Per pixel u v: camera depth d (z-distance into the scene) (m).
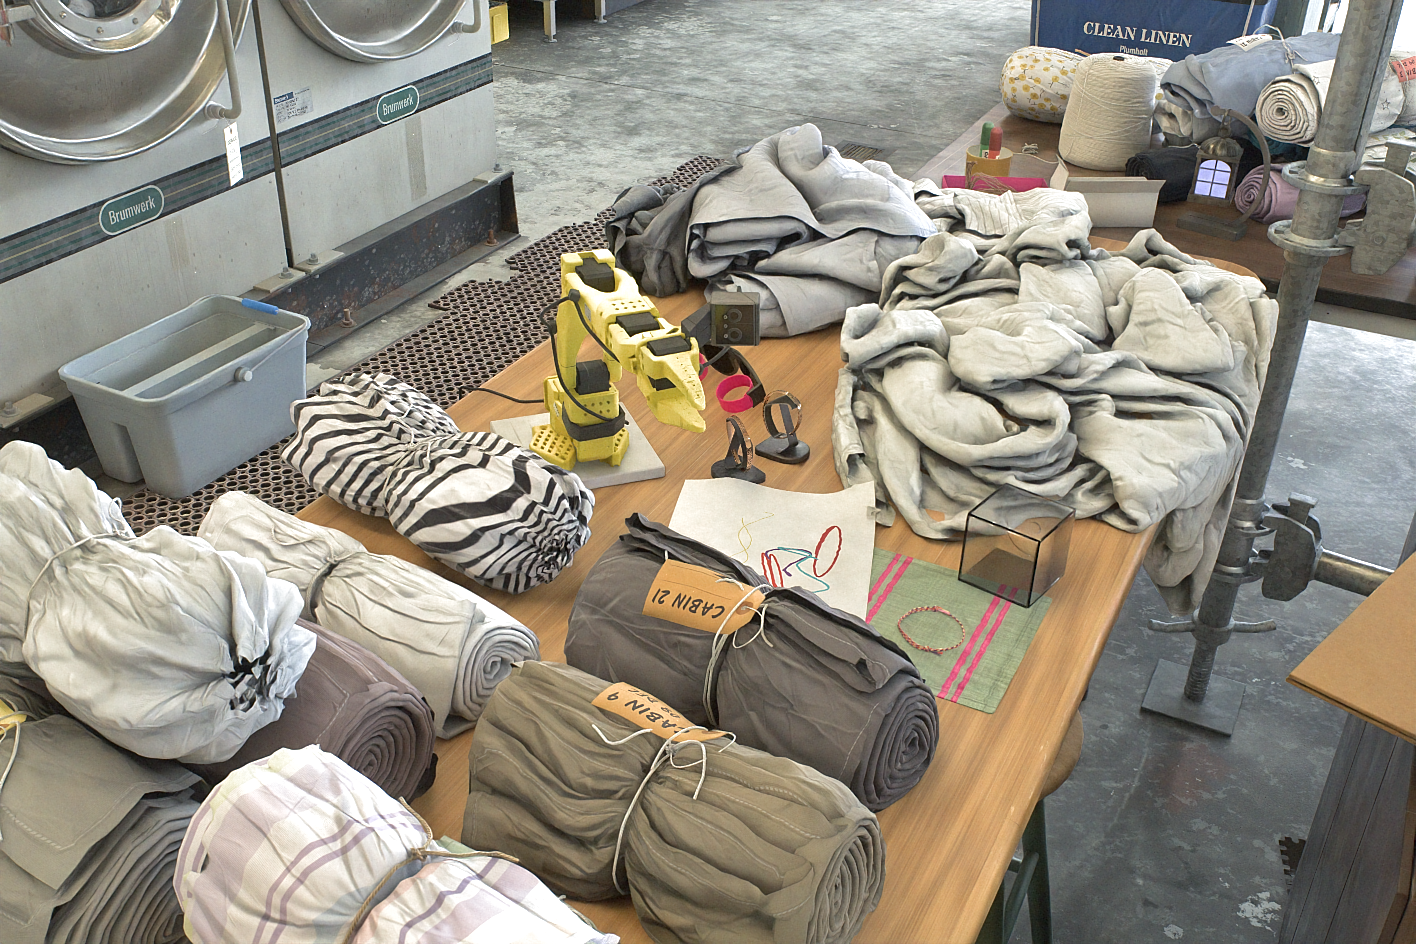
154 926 0.888
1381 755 1.275
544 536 1.292
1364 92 1.867
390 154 3.675
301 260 3.472
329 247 3.552
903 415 1.509
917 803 1.112
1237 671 2.492
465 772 1.132
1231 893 2.049
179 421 2.804
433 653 1.158
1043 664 1.265
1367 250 1.937
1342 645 1.096
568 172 4.714
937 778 1.136
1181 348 1.609
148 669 0.876
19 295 2.768
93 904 0.863
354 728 1.009
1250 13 4.422
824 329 1.867
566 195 4.522
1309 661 1.078
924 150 4.989
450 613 1.160
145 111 2.919
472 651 1.155
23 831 0.879
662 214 1.901
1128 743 2.323
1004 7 6.952
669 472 1.542
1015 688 1.236
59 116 2.726
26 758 0.919
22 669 0.998
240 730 0.919
